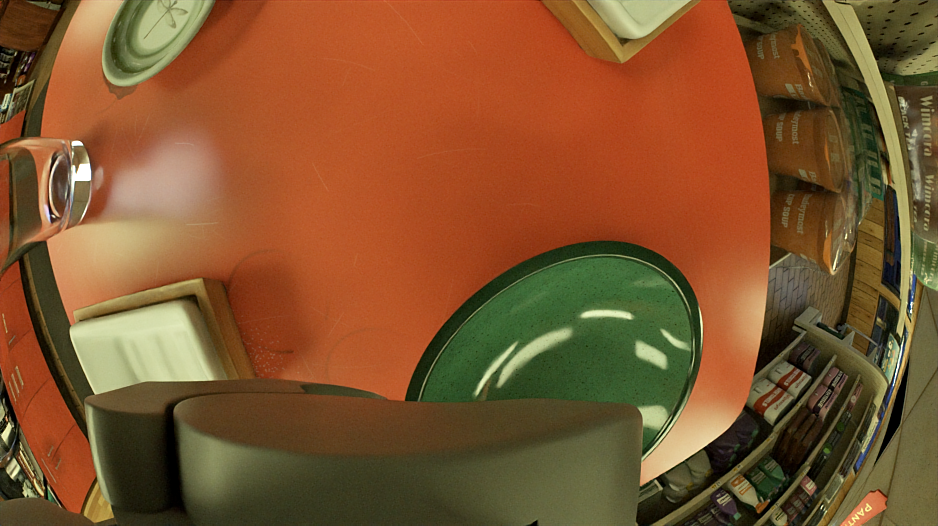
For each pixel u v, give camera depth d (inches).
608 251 5.30
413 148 6.36
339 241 6.61
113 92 4.72
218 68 5.28
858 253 59.13
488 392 7.51
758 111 7.21
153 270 6.07
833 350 45.36
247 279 6.51
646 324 6.96
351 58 5.71
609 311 7.14
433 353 5.31
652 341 7.07
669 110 6.84
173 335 5.62
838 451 27.08
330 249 6.62
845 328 65.03
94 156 5.03
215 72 5.29
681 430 9.97
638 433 2.32
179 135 5.48
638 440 2.31
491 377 7.46
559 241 7.28
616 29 4.77
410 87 6.04
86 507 21.83
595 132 6.76
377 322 7.16
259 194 6.12
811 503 20.12
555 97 6.45
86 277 5.69
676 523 38.65
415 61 5.91
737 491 35.88
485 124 6.42
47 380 29.67
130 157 5.32
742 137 7.34
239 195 6.05
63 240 5.25
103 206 5.42
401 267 6.93
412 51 5.85
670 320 6.51
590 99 6.55
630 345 7.42
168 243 6.00
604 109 6.65
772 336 59.44
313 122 5.94
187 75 5.16
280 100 5.71
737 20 8.90
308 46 5.51
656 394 7.20
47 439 19.95
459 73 6.09
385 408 2.12
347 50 5.66
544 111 6.50
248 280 6.51
